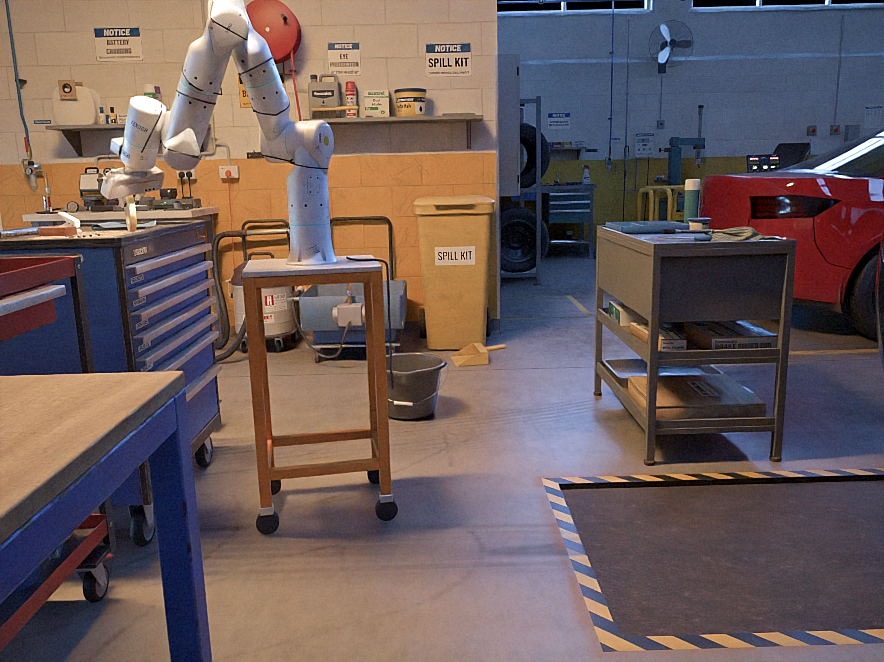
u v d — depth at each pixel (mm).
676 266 2575
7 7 4470
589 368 4046
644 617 1822
